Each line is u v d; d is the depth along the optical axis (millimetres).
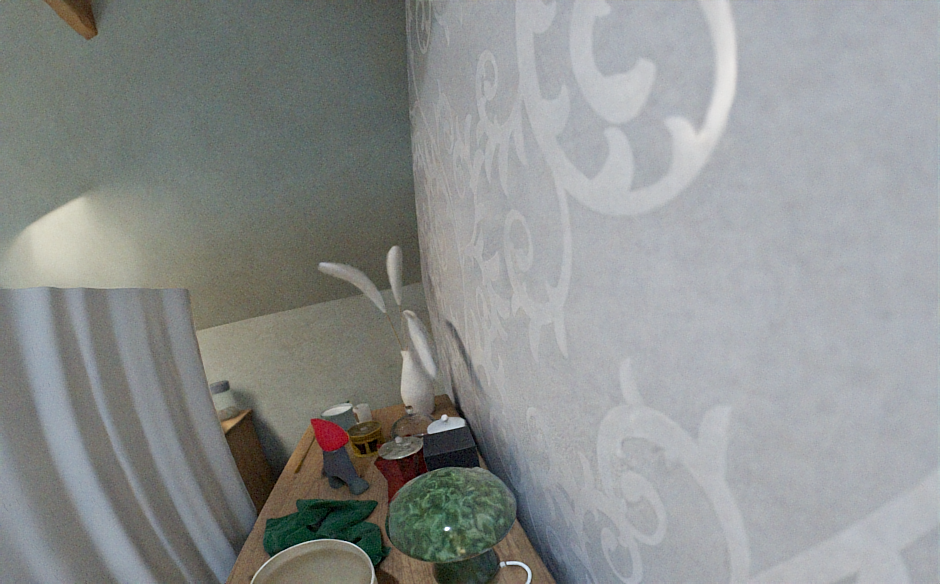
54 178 529
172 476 416
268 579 305
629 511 218
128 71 481
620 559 236
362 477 723
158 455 401
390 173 1059
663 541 178
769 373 104
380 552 450
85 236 729
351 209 1119
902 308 50
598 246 209
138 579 226
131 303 416
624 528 227
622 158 166
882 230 54
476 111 370
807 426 87
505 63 265
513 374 451
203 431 570
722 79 94
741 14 73
